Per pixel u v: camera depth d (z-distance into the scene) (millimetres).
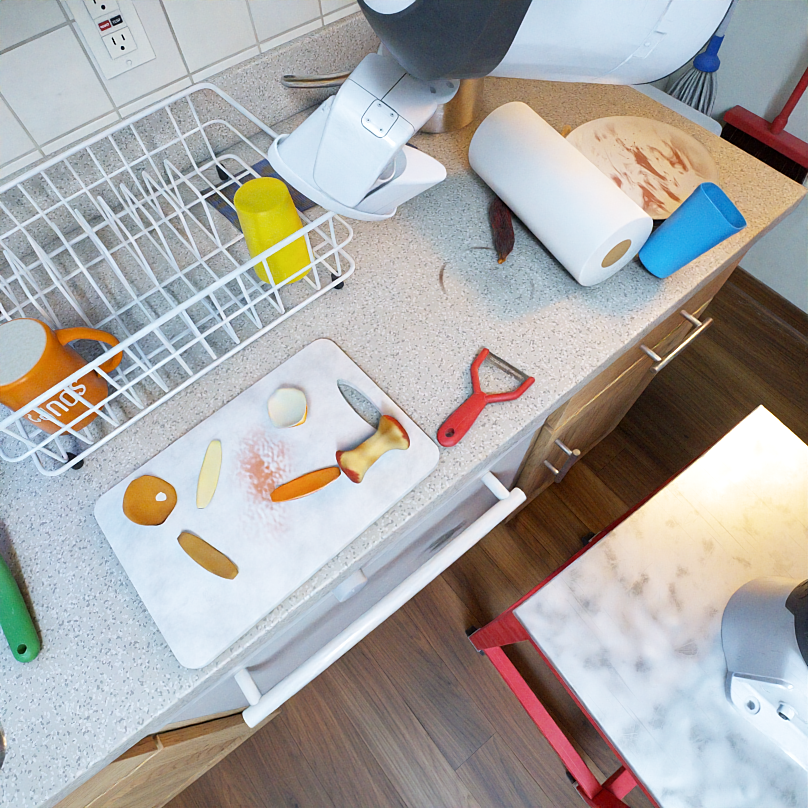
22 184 605
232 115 720
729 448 615
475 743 1143
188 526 474
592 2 177
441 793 1100
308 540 463
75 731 405
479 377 546
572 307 584
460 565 1334
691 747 473
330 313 596
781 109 1280
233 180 687
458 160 714
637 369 862
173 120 630
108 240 675
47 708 414
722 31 1227
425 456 495
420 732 1159
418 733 1158
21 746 400
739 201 654
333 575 458
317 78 651
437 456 495
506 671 1031
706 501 586
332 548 458
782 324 1624
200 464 503
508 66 199
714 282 757
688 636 520
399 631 1266
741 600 517
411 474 488
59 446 506
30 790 385
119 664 429
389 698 1196
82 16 538
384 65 322
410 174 440
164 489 492
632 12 189
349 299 605
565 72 216
